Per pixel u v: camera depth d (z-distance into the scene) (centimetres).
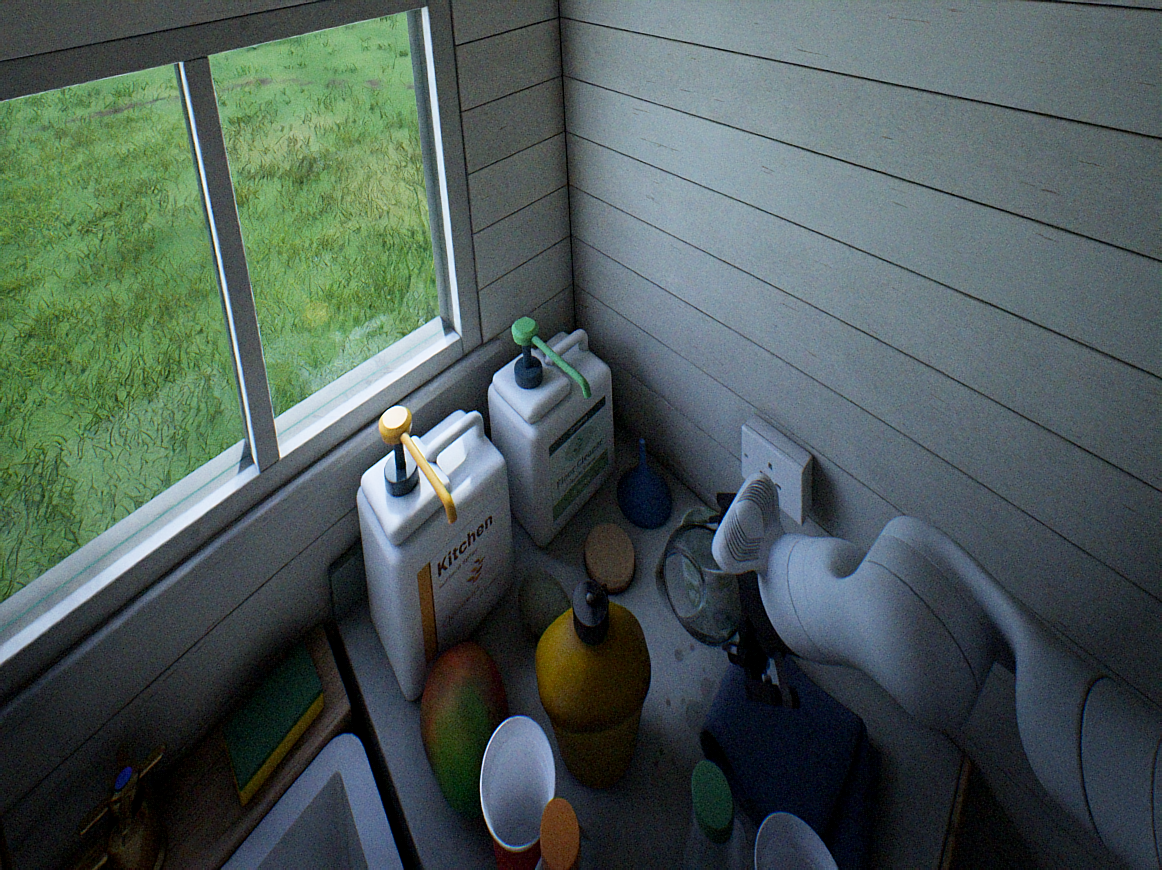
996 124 57.4
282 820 71.3
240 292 73.1
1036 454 60.8
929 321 65.6
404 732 76.1
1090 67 51.6
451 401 97.6
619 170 99.0
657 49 88.0
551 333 112.3
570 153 108.1
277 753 73.8
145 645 71.2
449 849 68.3
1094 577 59.7
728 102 80.2
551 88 104.3
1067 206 54.6
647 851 67.3
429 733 71.3
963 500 67.0
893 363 69.5
